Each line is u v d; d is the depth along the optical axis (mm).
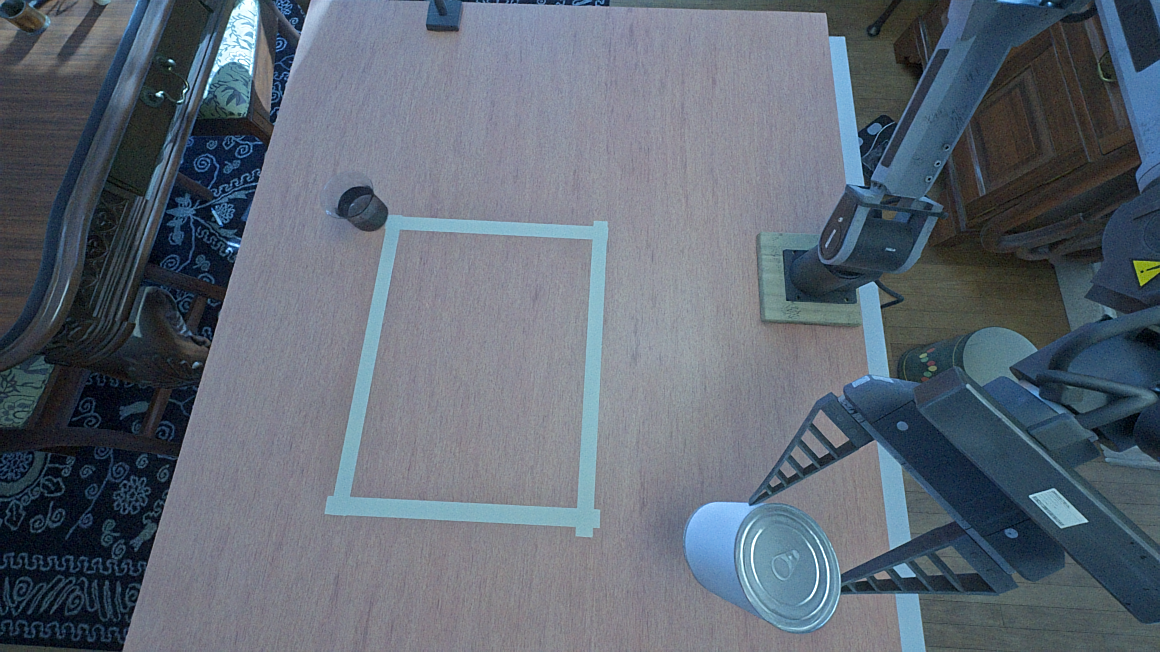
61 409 907
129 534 1183
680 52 704
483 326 586
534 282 602
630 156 653
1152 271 189
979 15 324
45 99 637
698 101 678
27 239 576
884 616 488
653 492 527
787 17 719
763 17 720
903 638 485
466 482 534
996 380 246
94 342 653
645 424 548
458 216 631
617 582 502
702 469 533
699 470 533
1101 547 181
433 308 594
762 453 537
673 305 590
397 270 610
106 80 646
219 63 1038
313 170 656
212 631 495
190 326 1176
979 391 200
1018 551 233
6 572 1163
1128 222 201
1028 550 231
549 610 495
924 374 1156
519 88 690
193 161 1498
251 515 528
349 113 683
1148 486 1176
